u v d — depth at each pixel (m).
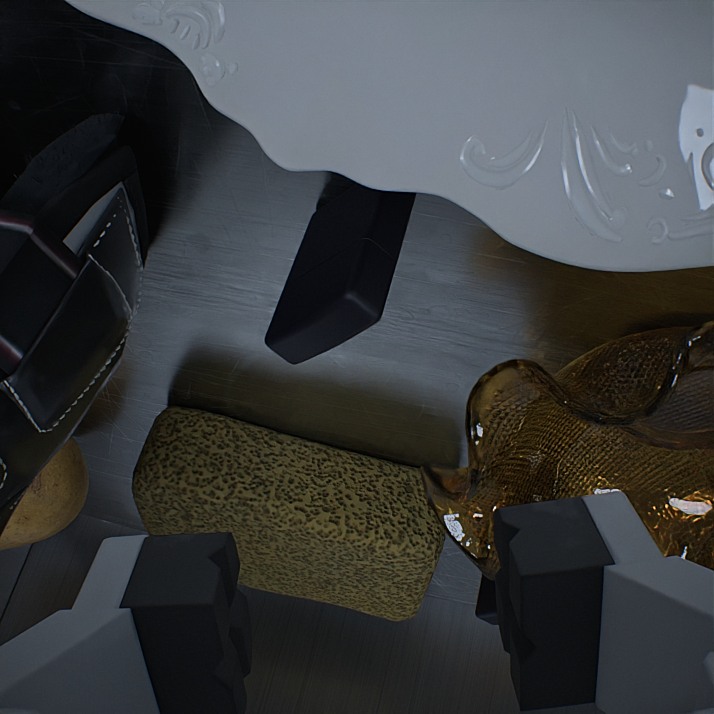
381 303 0.232
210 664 0.084
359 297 0.227
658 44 0.195
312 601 0.495
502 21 0.201
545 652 0.085
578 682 0.086
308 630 0.484
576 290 0.284
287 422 0.384
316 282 0.244
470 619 0.491
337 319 0.232
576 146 0.208
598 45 0.200
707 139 0.198
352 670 0.470
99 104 0.265
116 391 0.397
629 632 0.080
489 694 0.463
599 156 0.208
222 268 0.314
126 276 0.266
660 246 0.208
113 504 0.497
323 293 0.236
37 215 0.230
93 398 0.272
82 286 0.236
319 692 0.461
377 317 0.230
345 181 0.270
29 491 0.392
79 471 0.414
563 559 0.084
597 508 0.092
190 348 0.357
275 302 0.323
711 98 0.195
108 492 0.486
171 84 0.253
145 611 0.082
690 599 0.073
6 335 0.213
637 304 0.283
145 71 0.251
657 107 0.201
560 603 0.083
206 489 0.366
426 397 0.348
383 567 0.374
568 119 0.207
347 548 0.365
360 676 0.468
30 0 0.237
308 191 0.277
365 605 0.415
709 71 0.193
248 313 0.331
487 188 0.212
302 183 0.274
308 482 0.373
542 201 0.212
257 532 0.377
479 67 0.206
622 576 0.079
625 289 0.279
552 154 0.209
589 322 0.294
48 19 0.241
